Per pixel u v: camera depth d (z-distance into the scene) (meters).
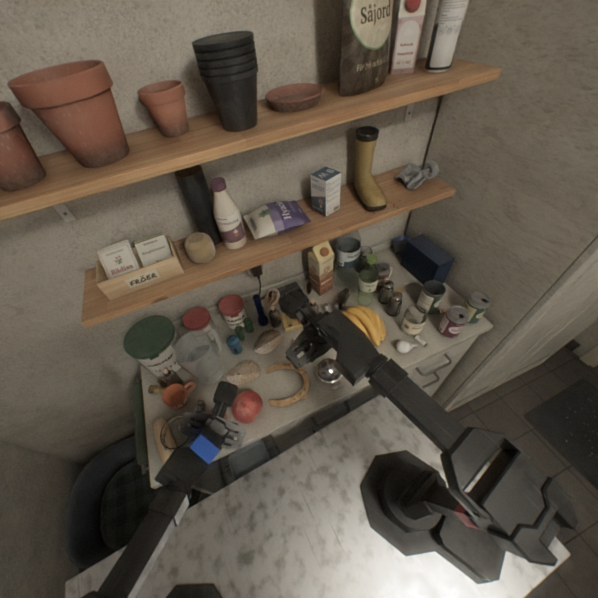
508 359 1.211
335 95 0.661
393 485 0.649
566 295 0.844
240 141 0.551
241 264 0.772
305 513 0.699
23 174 0.500
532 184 0.736
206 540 0.686
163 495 0.447
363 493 0.705
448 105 0.868
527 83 0.669
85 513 1.419
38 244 0.735
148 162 0.530
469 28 0.739
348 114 0.597
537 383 1.714
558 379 1.716
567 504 0.327
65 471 1.466
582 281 0.805
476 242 0.953
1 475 1.145
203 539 0.688
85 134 0.488
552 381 1.712
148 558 0.377
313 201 0.871
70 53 0.531
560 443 1.503
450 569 0.611
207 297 1.093
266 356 1.005
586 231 0.668
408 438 0.780
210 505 0.730
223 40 0.479
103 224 0.763
